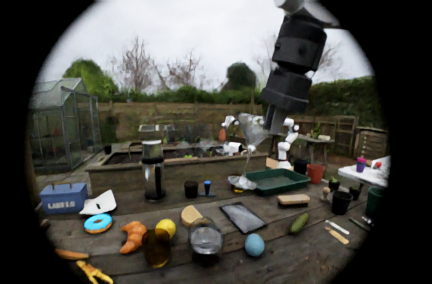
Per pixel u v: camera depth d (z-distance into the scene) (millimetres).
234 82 18602
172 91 8248
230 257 455
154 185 747
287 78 272
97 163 1936
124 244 494
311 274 375
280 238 526
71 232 517
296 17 239
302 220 565
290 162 4021
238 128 8553
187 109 7764
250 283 370
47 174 3103
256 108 8896
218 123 8390
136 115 7129
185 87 8344
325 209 680
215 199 797
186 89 8654
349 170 1346
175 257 455
